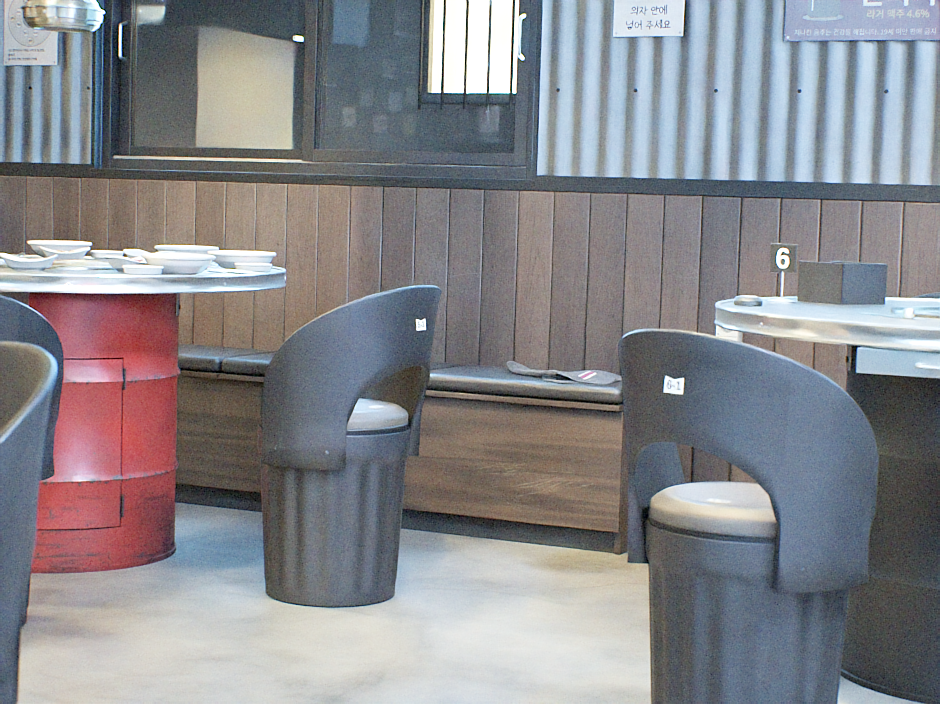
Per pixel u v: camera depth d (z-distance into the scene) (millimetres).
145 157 5898
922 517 3446
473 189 5358
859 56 4859
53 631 3804
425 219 5426
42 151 6022
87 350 4355
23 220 6050
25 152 6047
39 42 5975
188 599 4139
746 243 5019
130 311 4411
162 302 4503
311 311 5609
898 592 3487
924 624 3452
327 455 4020
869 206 4870
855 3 4850
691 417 2887
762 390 2840
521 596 4278
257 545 4794
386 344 4018
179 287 4190
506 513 4927
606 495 4803
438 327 5429
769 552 2908
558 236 5251
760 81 4992
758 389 2840
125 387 4406
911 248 4830
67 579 4309
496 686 3483
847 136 4895
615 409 4757
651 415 2947
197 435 5331
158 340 4496
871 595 3543
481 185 5343
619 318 5187
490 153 5370
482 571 4550
